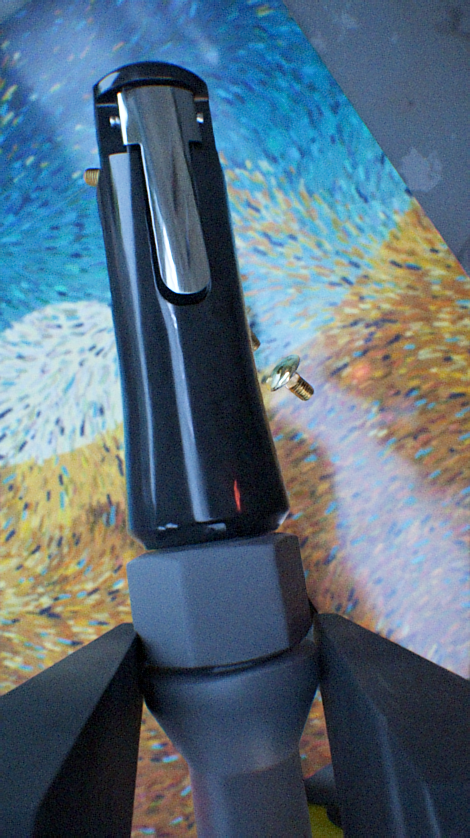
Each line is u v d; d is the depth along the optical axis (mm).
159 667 152
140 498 144
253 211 301
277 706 134
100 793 102
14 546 312
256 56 299
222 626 136
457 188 299
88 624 311
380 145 301
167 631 139
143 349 148
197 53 301
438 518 300
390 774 86
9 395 310
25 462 311
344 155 298
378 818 95
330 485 303
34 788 74
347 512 303
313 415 302
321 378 302
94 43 303
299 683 137
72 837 84
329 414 302
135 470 147
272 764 139
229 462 141
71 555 311
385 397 300
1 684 315
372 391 300
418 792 73
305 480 303
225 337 149
